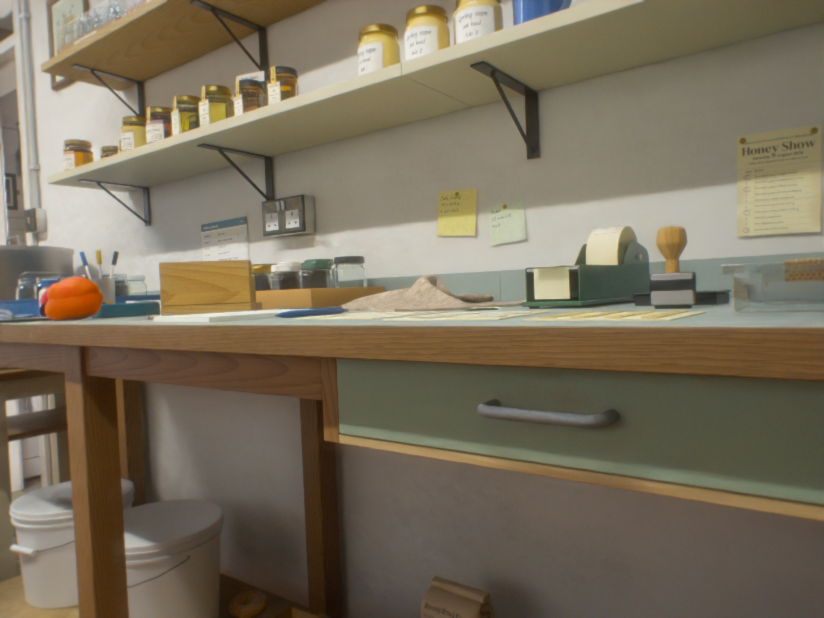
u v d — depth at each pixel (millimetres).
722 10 785
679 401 427
